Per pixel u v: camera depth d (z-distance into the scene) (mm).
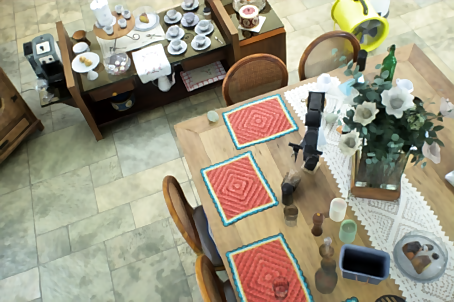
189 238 2238
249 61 2799
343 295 2070
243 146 2609
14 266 3193
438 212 2254
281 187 2280
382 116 1954
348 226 2174
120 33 3455
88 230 3296
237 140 2642
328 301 2061
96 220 3337
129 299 2966
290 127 2659
